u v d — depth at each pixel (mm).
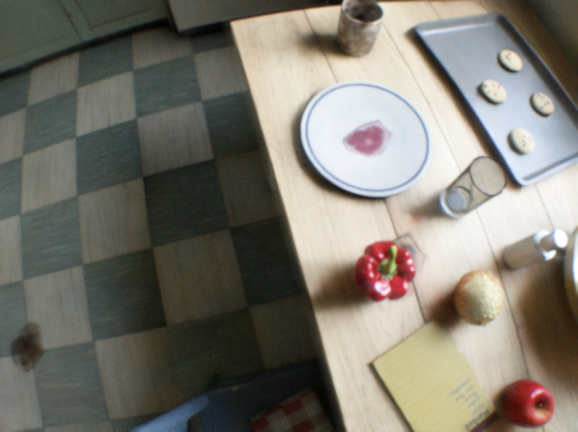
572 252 439
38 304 1232
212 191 1375
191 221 1339
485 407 453
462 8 714
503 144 595
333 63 643
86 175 1396
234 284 1270
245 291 1263
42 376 1148
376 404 468
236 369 1182
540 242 445
